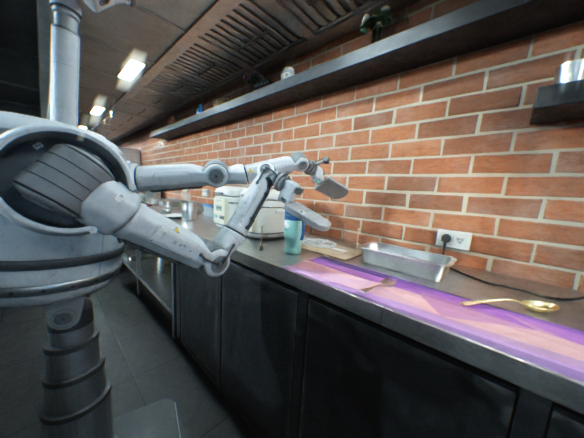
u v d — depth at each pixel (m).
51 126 0.412
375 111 1.185
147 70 1.821
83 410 0.662
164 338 1.748
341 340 0.698
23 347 1.570
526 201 0.835
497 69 0.862
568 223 0.771
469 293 0.685
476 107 0.910
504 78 0.851
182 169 0.884
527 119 0.819
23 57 2.627
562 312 0.598
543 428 0.412
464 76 0.930
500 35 0.812
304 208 0.835
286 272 0.794
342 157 1.329
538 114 0.719
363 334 0.646
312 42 1.345
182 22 1.262
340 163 1.342
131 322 1.921
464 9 0.770
